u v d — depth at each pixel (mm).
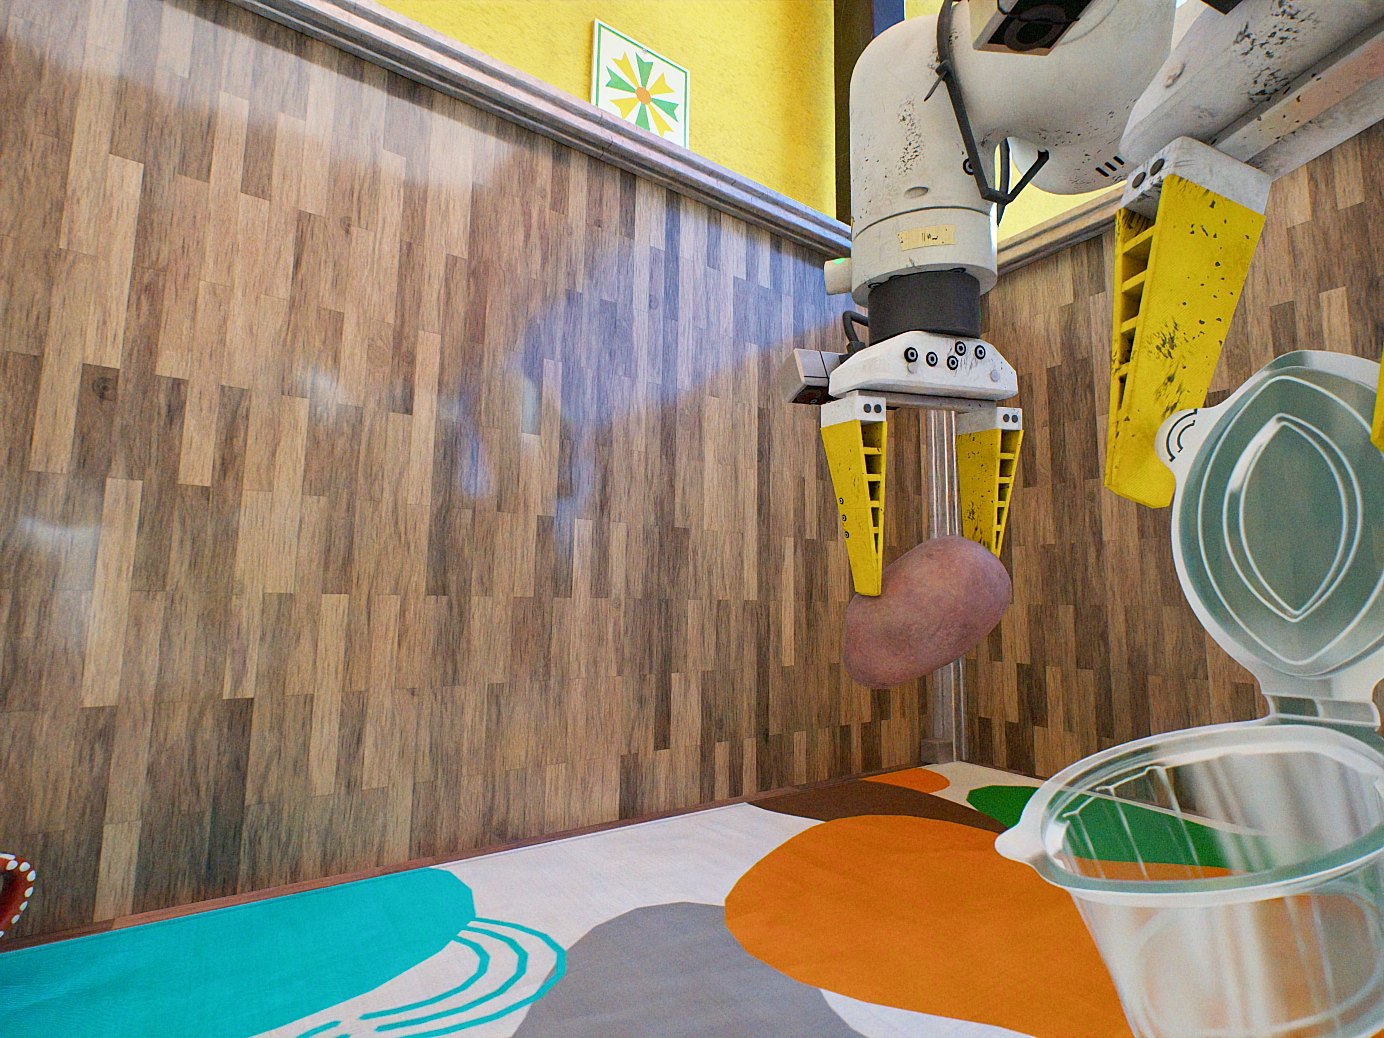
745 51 1027
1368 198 578
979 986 342
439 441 536
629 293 651
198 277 455
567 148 626
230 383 460
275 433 472
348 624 488
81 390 415
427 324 539
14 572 391
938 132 329
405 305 530
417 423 528
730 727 675
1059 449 781
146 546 427
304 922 399
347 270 508
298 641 469
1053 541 779
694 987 338
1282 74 164
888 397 350
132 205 438
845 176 1008
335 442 493
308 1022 306
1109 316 747
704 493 682
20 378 400
